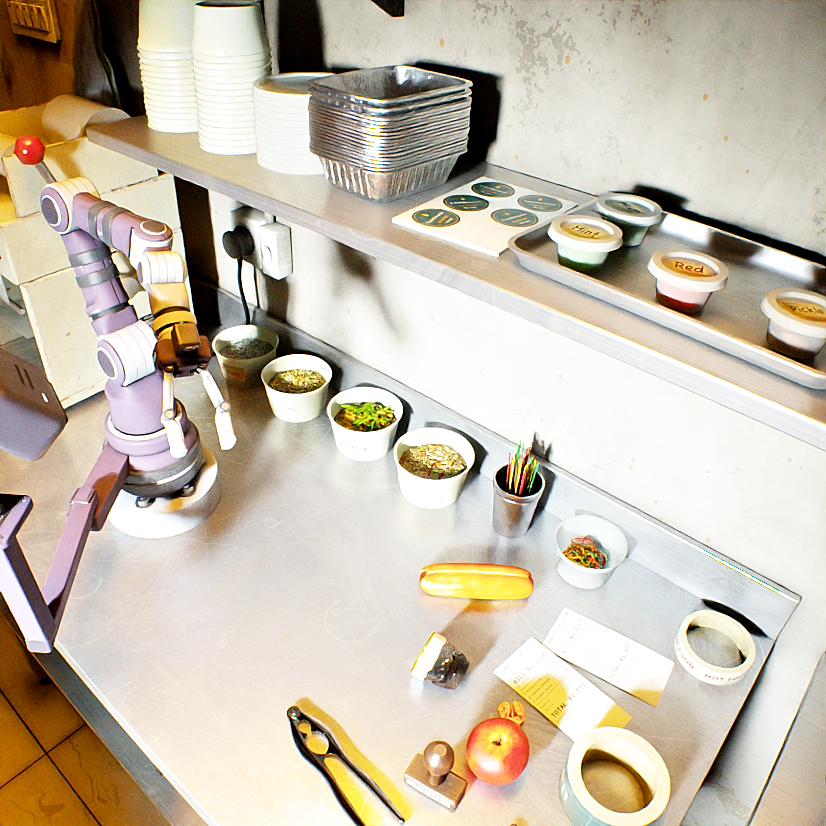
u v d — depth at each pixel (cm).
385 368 116.1
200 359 70.4
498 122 81.6
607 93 71.4
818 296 51.9
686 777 72.2
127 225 74.7
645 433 87.6
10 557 59.7
